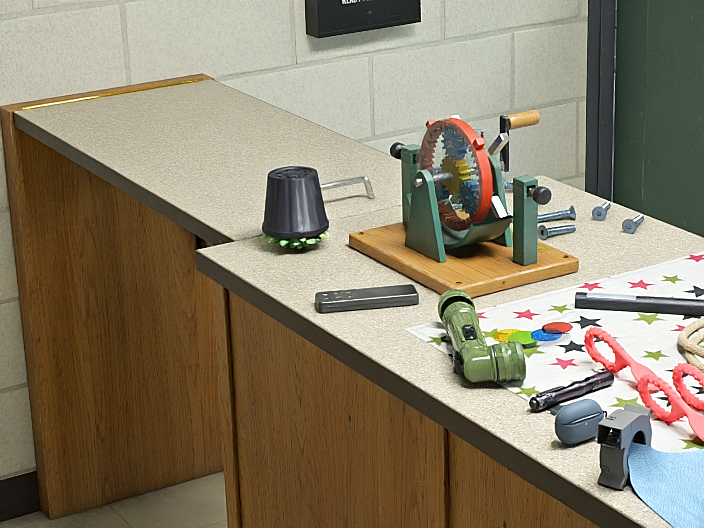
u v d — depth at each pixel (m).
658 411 2.068
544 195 2.462
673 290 2.475
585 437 2.015
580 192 2.923
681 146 4.223
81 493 3.890
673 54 4.186
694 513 1.851
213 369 3.979
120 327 3.823
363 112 4.070
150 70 3.758
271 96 3.930
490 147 2.549
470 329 2.234
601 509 1.890
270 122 3.410
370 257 2.649
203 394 3.984
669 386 2.046
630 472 1.910
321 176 3.056
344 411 2.447
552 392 2.113
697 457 1.973
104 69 3.701
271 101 3.933
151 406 3.921
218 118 3.450
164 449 3.971
